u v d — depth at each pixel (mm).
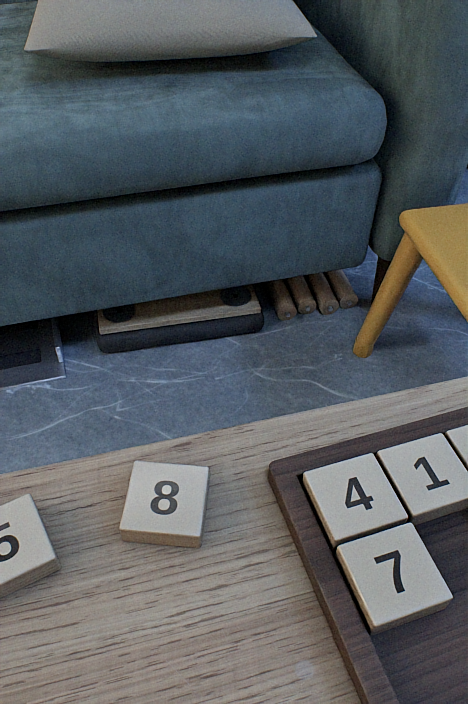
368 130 761
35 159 677
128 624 278
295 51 831
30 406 923
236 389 954
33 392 941
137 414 917
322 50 837
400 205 866
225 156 735
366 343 980
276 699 257
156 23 708
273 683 262
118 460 337
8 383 947
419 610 266
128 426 902
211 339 1025
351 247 925
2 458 860
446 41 699
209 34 721
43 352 993
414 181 835
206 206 803
